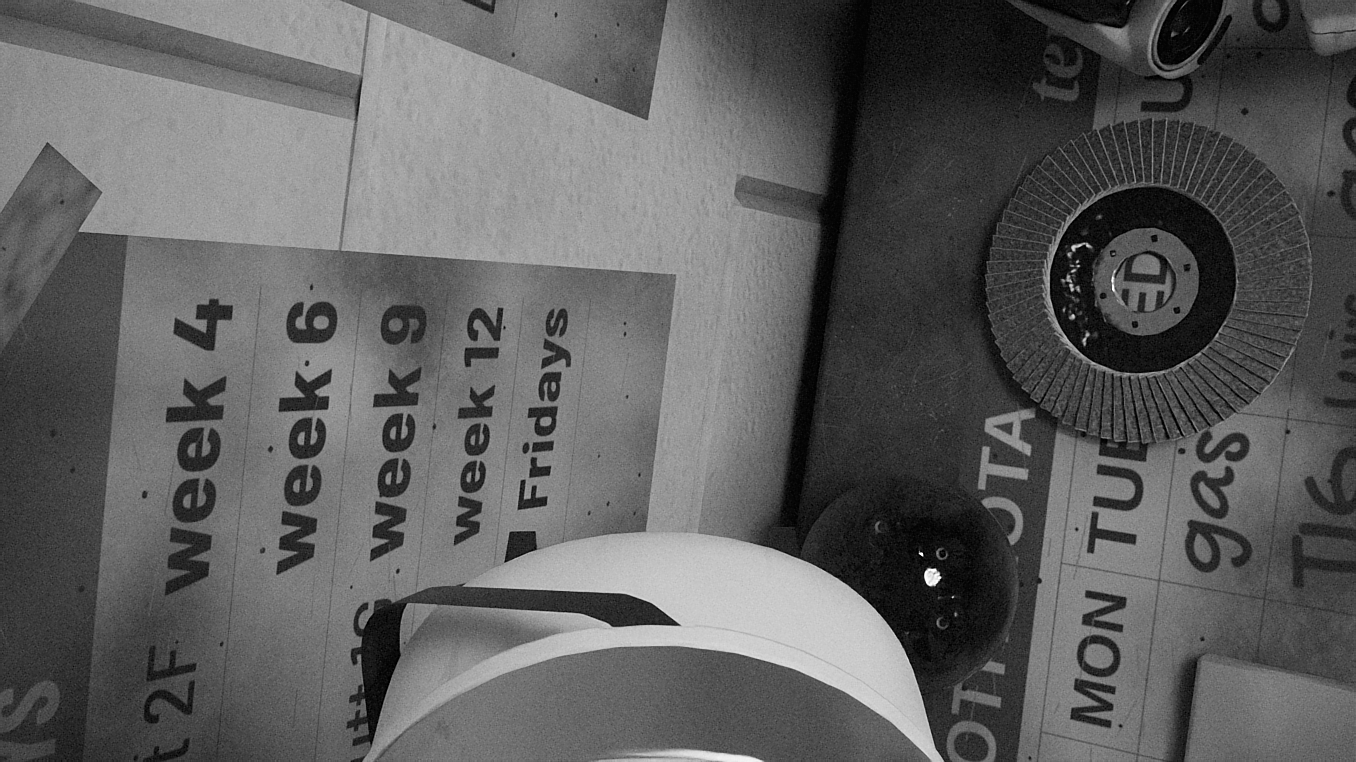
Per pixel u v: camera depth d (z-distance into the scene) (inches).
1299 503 21.77
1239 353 21.83
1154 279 22.78
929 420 24.51
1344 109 21.54
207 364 15.49
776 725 6.40
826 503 25.37
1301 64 21.82
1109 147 22.79
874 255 25.00
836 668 7.04
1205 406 22.08
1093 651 23.17
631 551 8.60
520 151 19.29
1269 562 21.96
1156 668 22.71
